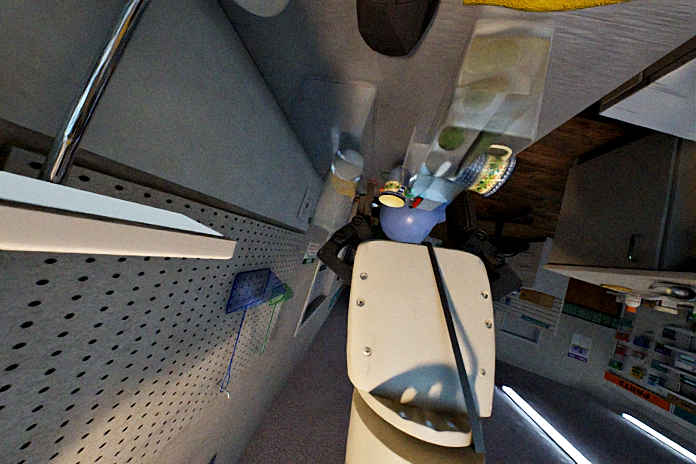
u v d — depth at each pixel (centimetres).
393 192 43.6
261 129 35.2
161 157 21.2
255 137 34.5
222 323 41.2
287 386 139.6
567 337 342.2
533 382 297.6
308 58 25.3
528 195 154.1
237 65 26.3
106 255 18.4
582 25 13.9
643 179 68.8
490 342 8.4
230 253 11.7
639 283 68.5
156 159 20.7
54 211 5.5
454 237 13.9
